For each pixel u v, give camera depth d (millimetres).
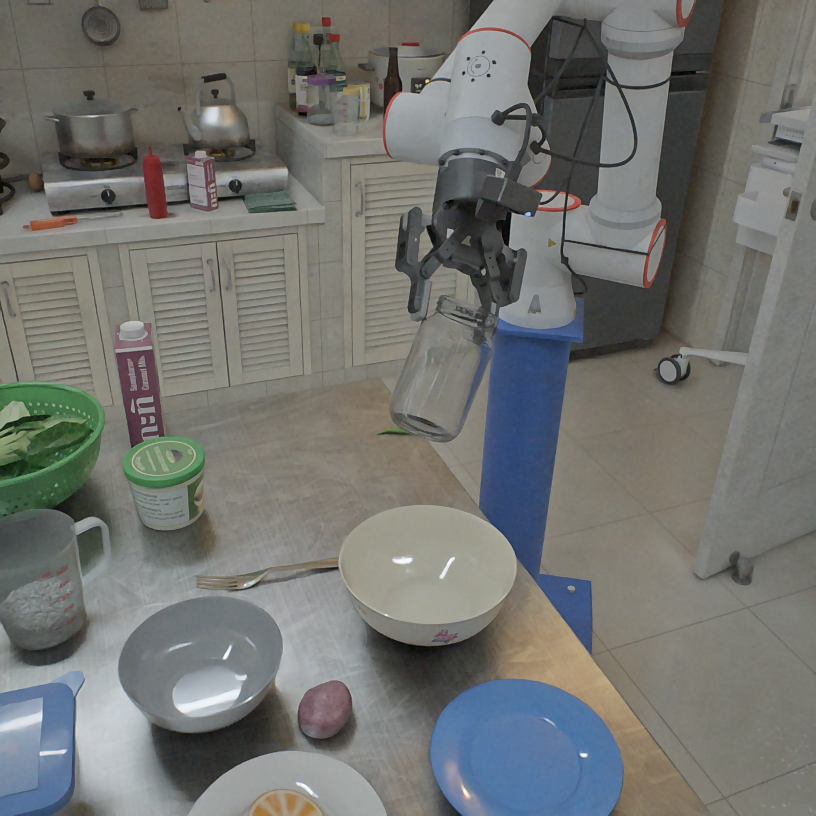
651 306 3176
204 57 2878
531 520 1735
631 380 3076
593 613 2048
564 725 785
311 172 2726
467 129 833
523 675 848
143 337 1119
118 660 775
